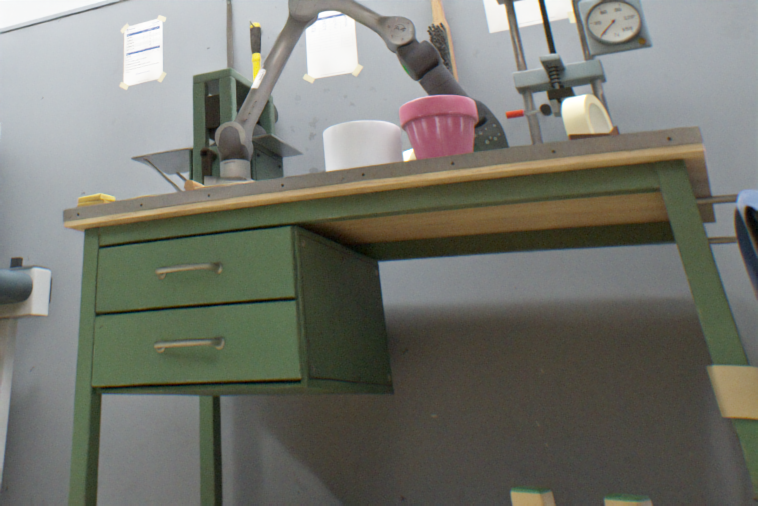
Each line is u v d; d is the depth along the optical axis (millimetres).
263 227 1646
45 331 2492
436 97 1576
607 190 1375
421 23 2280
